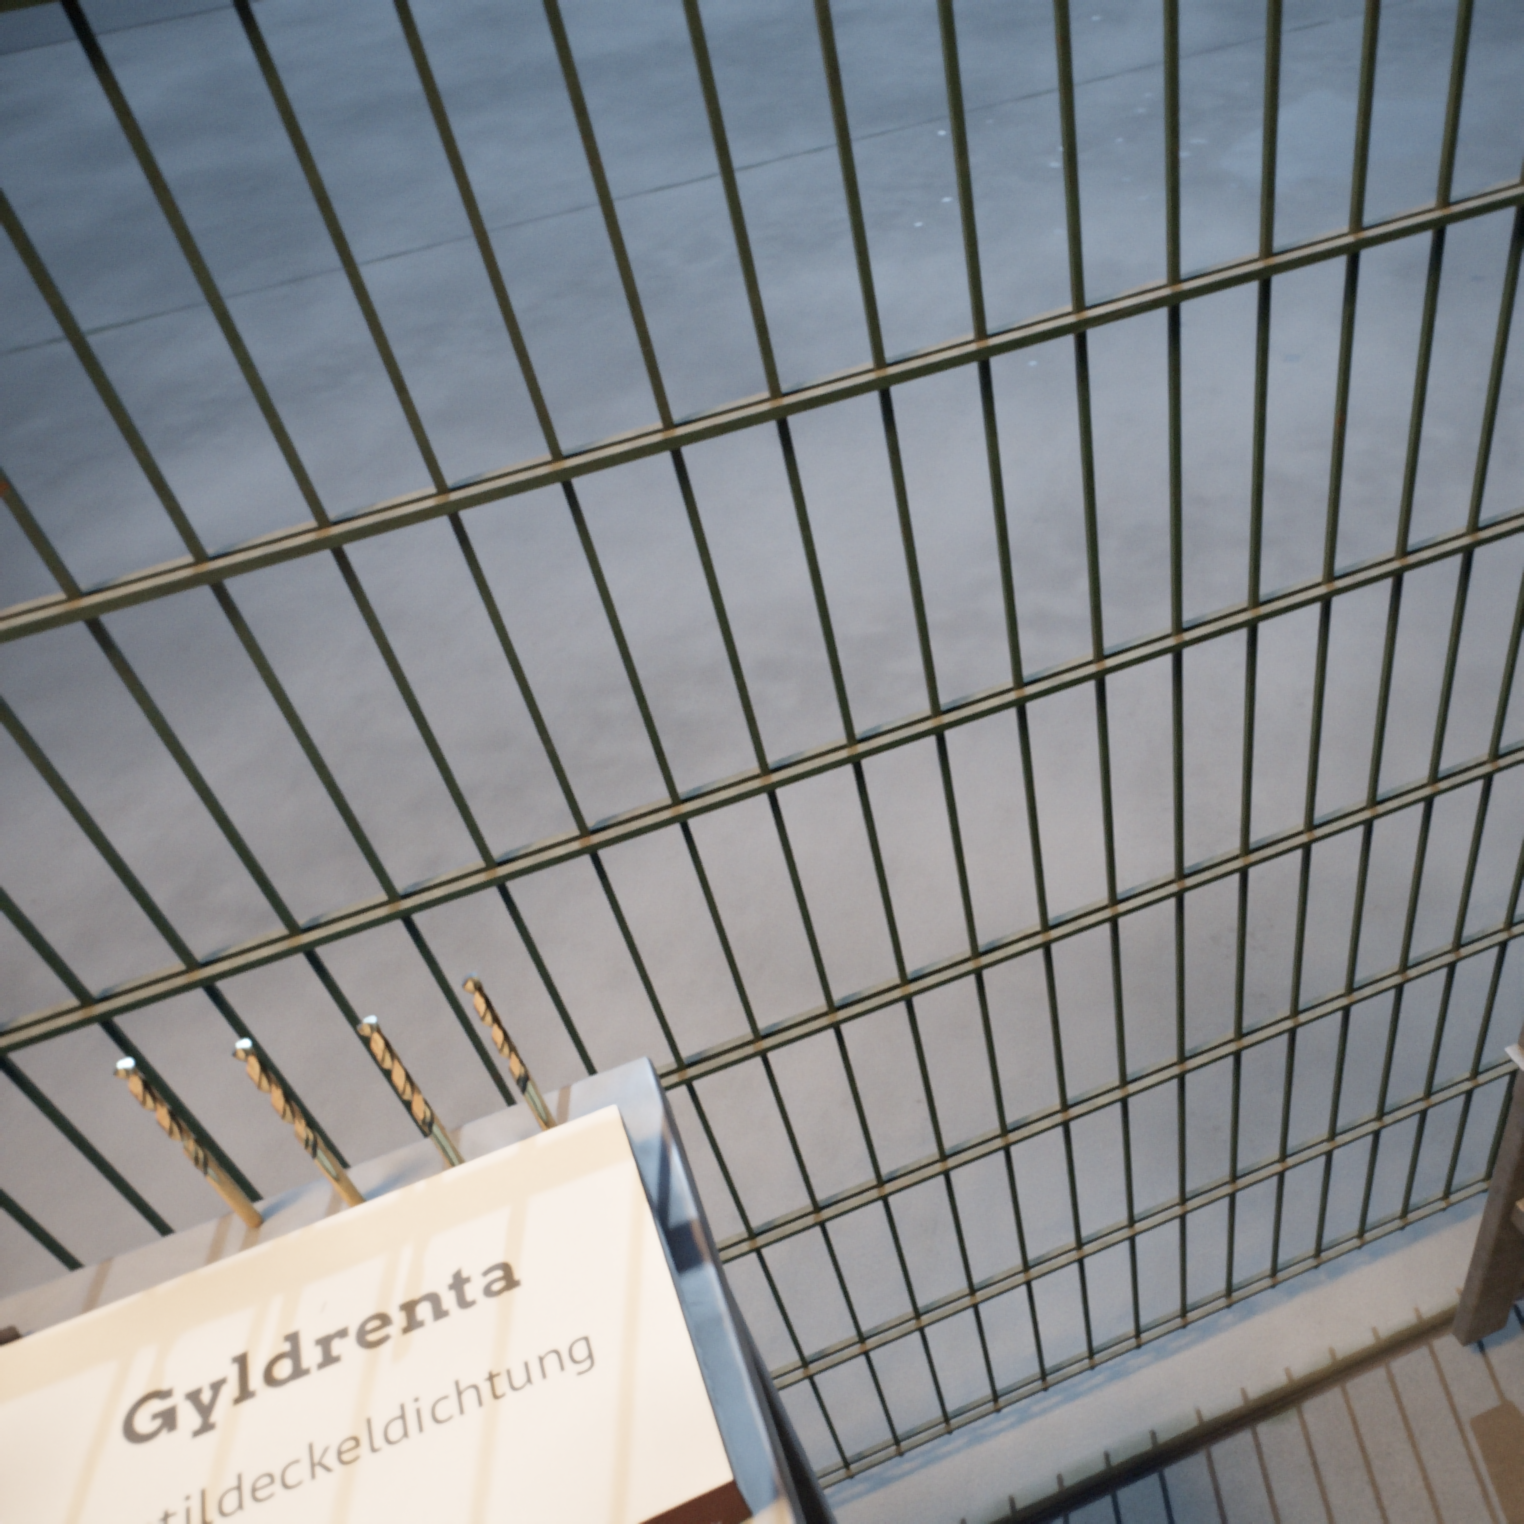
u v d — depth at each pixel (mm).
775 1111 1698
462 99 5064
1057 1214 1555
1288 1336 1426
